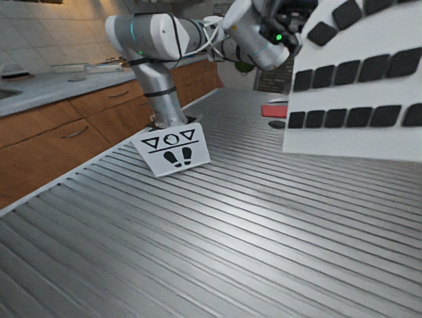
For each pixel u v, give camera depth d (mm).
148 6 1429
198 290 290
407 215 399
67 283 299
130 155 595
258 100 1015
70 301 280
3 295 287
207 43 576
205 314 266
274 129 732
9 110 611
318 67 223
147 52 434
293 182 485
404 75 182
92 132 949
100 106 927
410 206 430
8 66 901
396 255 330
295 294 292
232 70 1947
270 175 519
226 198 443
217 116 842
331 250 340
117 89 972
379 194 448
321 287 292
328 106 233
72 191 480
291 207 420
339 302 275
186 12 1621
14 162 707
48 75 967
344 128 231
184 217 411
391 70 186
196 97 1787
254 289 290
